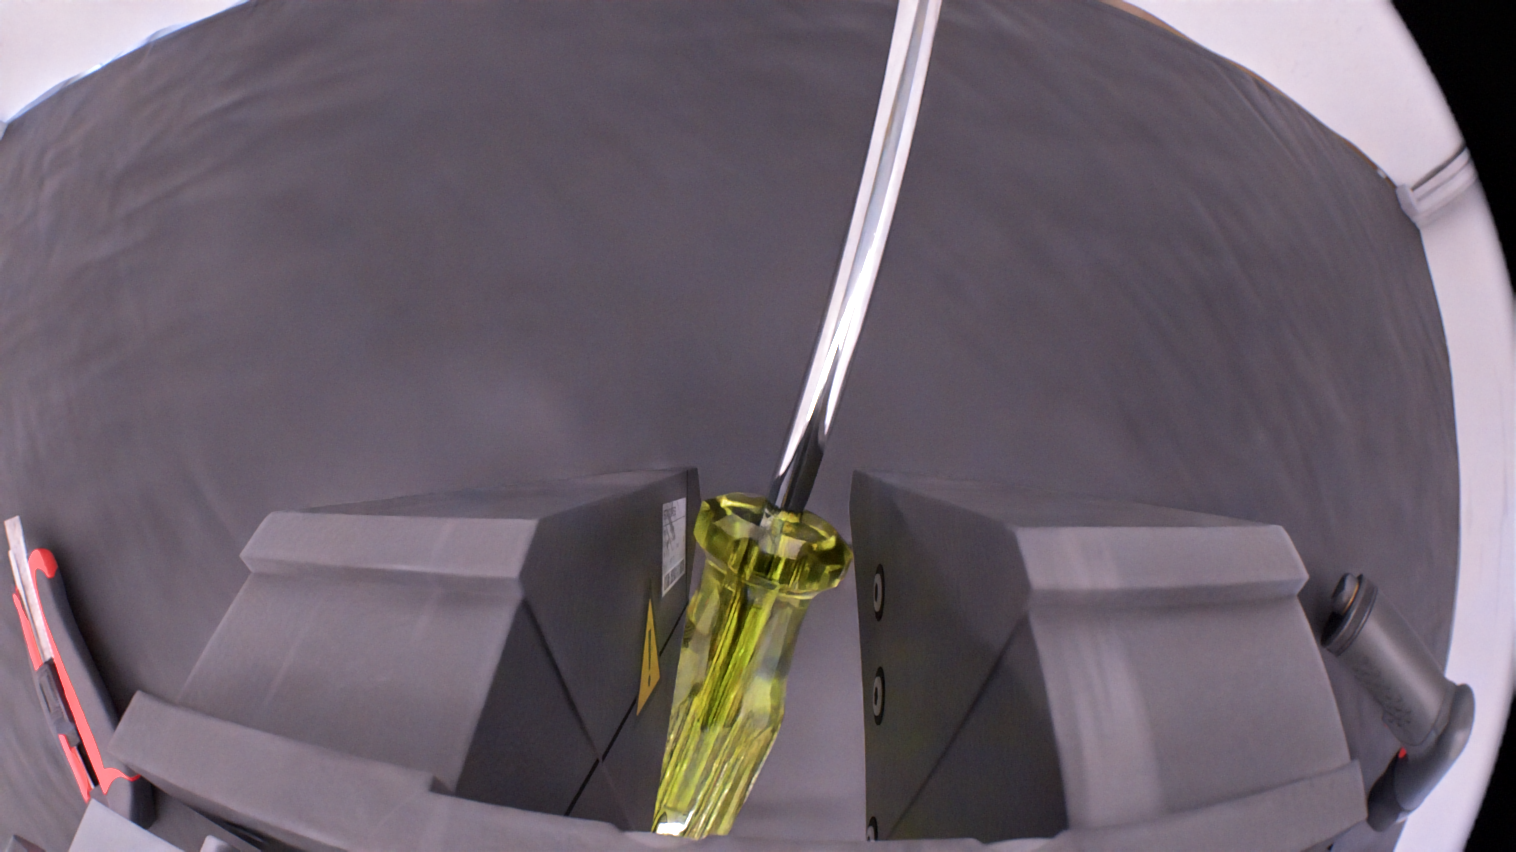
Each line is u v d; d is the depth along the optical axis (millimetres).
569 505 53
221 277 245
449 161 231
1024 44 201
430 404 225
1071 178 196
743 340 211
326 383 232
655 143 220
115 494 248
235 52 259
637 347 216
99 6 230
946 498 56
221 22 264
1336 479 167
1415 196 128
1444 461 141
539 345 221
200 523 238
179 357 246
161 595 240
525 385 221
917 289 203
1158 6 182
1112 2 417
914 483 77
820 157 211
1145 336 189
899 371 203
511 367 222
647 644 79
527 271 223
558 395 219
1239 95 180
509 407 221
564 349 219
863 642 101
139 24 263
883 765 74
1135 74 192
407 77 238
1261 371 178
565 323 220
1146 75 191
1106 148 194
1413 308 150
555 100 227
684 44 221
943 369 201
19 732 257
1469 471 121
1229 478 180
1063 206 196
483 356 223
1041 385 195
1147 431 187
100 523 249
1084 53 196
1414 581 148
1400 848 115
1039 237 197
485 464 221
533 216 224
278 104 249
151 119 265
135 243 257
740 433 209
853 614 200
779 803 200
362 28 245
